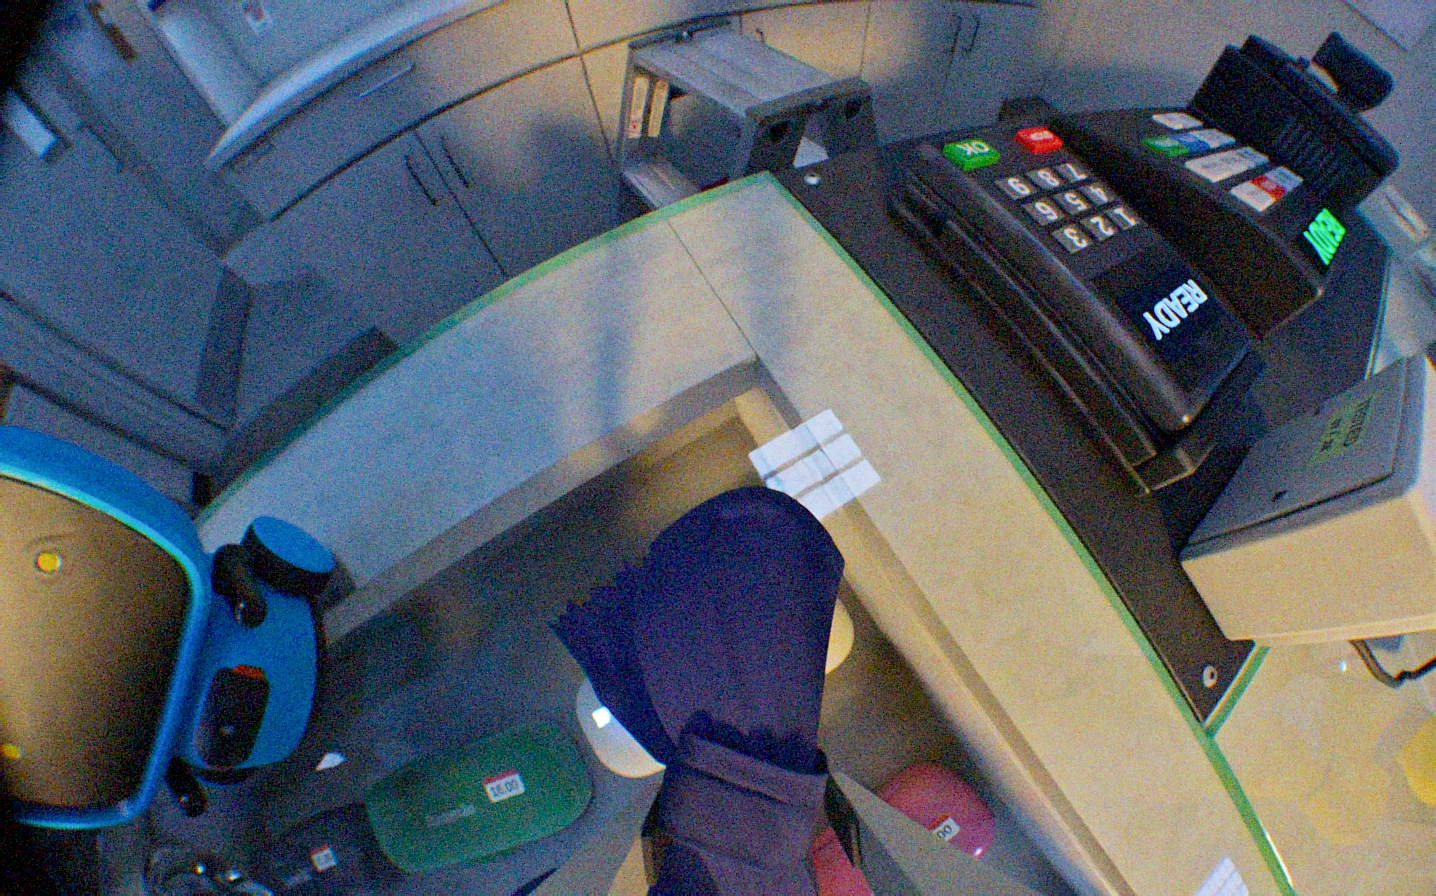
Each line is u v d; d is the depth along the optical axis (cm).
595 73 75.0
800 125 53.8
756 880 7.3
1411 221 46.9
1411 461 6.5
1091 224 15.4
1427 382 7.9
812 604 10.6
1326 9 73.7
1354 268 28.9
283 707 6.9
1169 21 131.4
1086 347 15.1
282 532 8.8
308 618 8.9
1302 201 20.7
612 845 5.8
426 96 55.0
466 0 45.6
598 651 11.4
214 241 119.5
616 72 77.7
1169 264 15.4
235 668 5.6
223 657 5.4
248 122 32.1
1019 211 15.3
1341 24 72.6
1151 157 21.3
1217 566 12.8
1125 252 15.3
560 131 81.6
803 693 9.2
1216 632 13.7
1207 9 113.8
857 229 19.4
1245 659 13.3
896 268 18.6
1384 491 6.8
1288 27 91.2
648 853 6.5
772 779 7.8
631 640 11.1
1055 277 14.6
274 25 32.2
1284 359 20.3
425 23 43.4
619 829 6.5
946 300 18.2
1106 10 151.5
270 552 7.9
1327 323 23.1
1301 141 23.4
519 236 97.0
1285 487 11.1
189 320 75.0
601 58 72.8
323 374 106.7
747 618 9.5
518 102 69.6
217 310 91.9
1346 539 8.0
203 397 79.0
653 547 11.4
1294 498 10.1
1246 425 17.8
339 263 65.5
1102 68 175.4
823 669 9.9
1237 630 12.7
